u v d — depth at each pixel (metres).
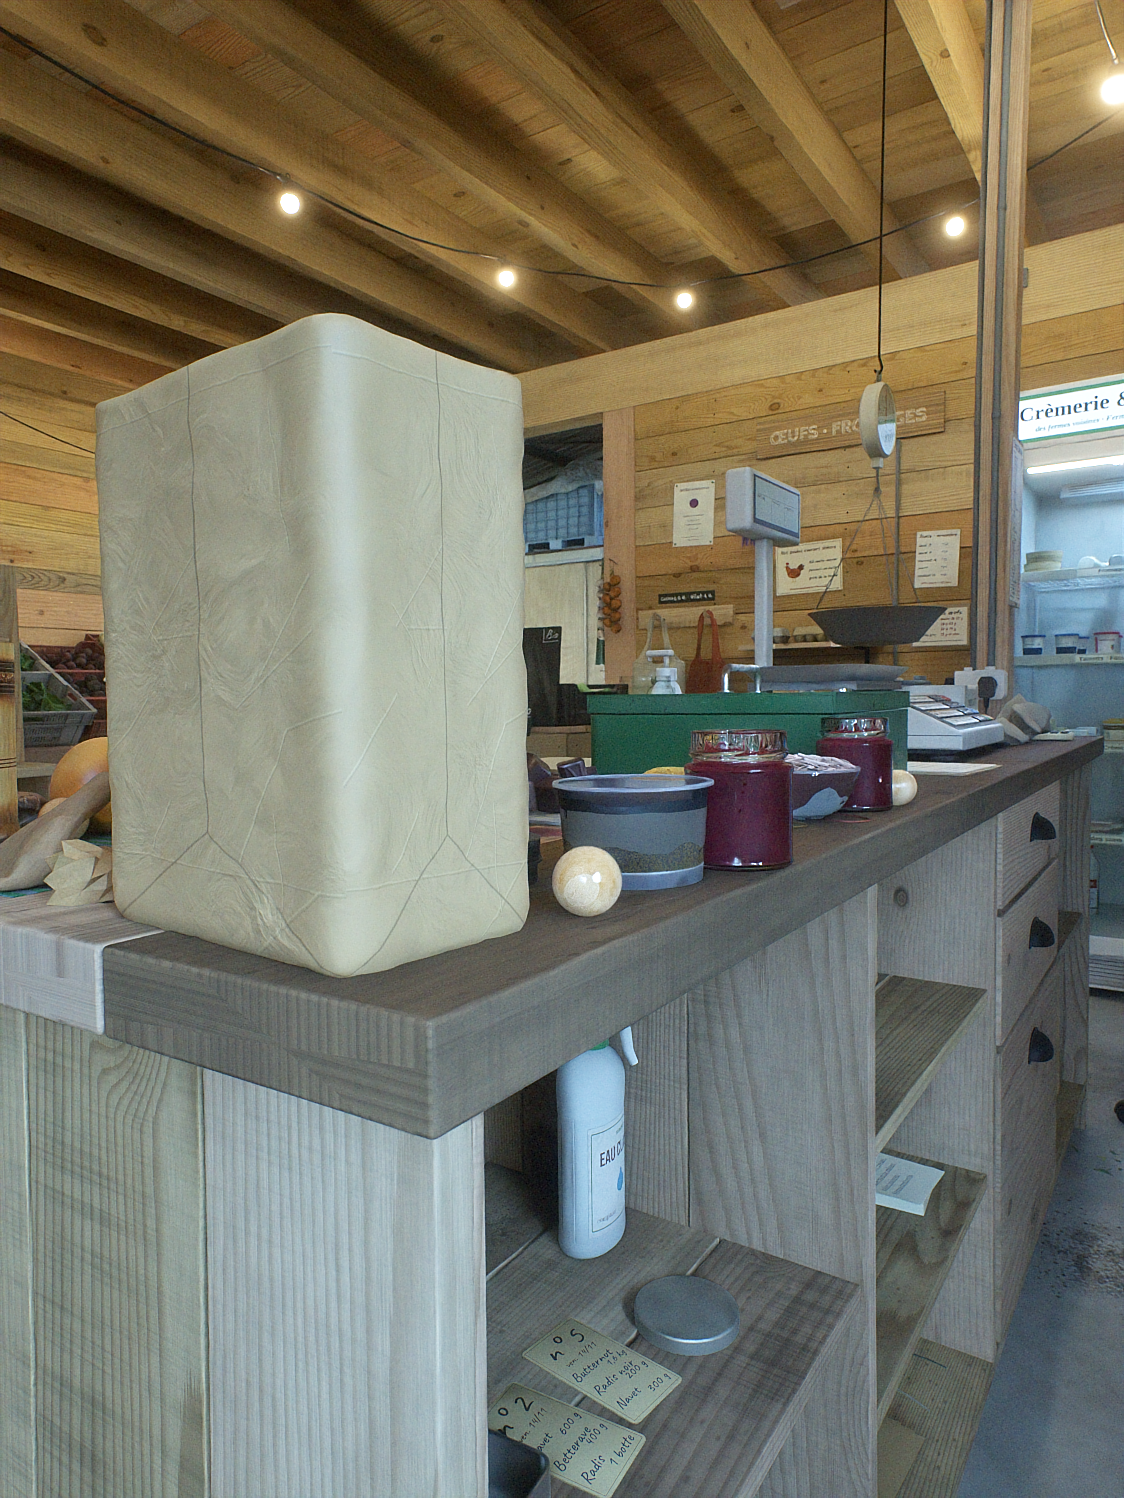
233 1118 0.425
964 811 1.016
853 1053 0.836
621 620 4.872
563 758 1.422
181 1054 0.403
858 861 0.716
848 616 2.222
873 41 2.900
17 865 0.547
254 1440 0.427
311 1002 0.358
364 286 4.104
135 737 0.463
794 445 4.316
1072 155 3.535
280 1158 0.409
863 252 3.801
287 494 0.376
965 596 3.976
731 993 0.897
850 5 2.750
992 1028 1.305
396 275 4.261
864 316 4.140
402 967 0.389
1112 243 3.638
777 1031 0.874
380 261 4.179
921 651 4.090
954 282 3.940
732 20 2.621
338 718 0.366
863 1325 0.845
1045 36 2.902
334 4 2.709
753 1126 0.892
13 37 2.096
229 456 0.399
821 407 4.260
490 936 0.433
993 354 2.238
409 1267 0.371
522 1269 0.870
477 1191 0.382
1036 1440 1.338
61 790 0.747
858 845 0.715
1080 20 2.840
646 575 4.782
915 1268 1.107
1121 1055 2.710
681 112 3.221
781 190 3.721
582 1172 0.877
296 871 0.387
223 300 4.640
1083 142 3.455
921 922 1.348
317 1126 0.395
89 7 2.628
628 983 0.435
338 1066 0.351
